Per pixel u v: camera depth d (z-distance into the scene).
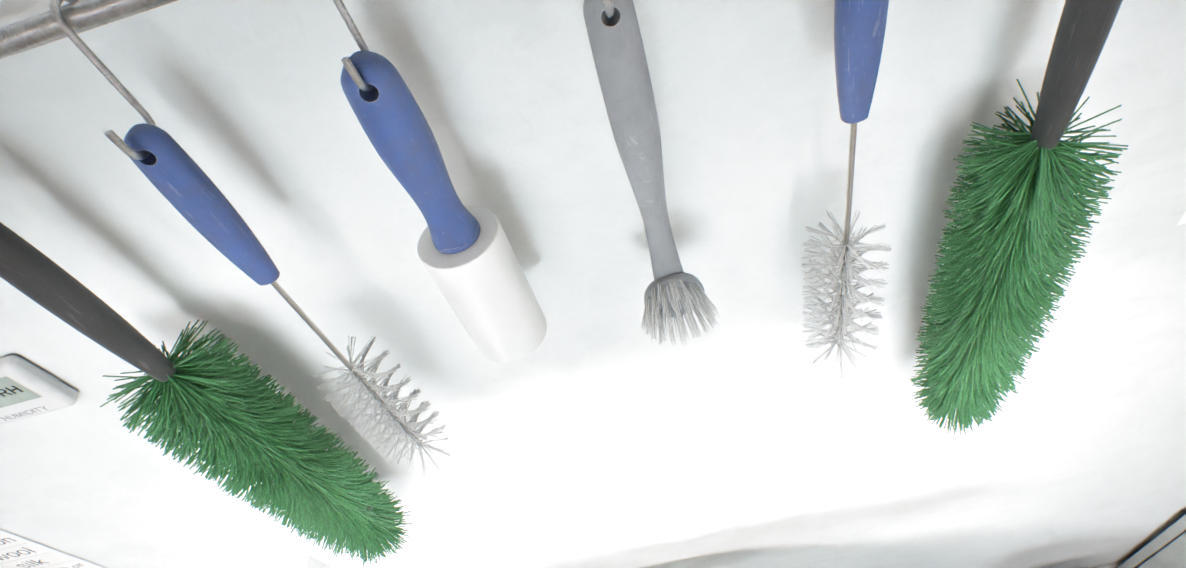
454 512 0.846
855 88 0.342
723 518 0.980
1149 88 0.456
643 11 0.369
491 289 0.401
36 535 0.752
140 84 0.365
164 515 0.754
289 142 0.404
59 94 0.364
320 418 0.641
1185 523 1.223
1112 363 0.759
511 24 0.365
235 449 0.502
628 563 1.082
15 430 0.595
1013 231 0.405
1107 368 0.767
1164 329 0.714
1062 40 0.343
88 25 0.299
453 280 0.389
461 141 0.419
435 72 0.381
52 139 0.383
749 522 1.007
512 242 0.493
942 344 0.539
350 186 0.435
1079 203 0.405
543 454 0.755
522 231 0.486
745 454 0.822
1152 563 1.348
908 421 0.808
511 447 0.733
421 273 0.506
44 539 0.762
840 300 0.475
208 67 0.362
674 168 0.458
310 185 0.431
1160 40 0.427
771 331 0.624
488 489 0.807
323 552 0.891
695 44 0.388
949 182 0.502
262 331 0.534
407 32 0.361
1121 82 0.449
